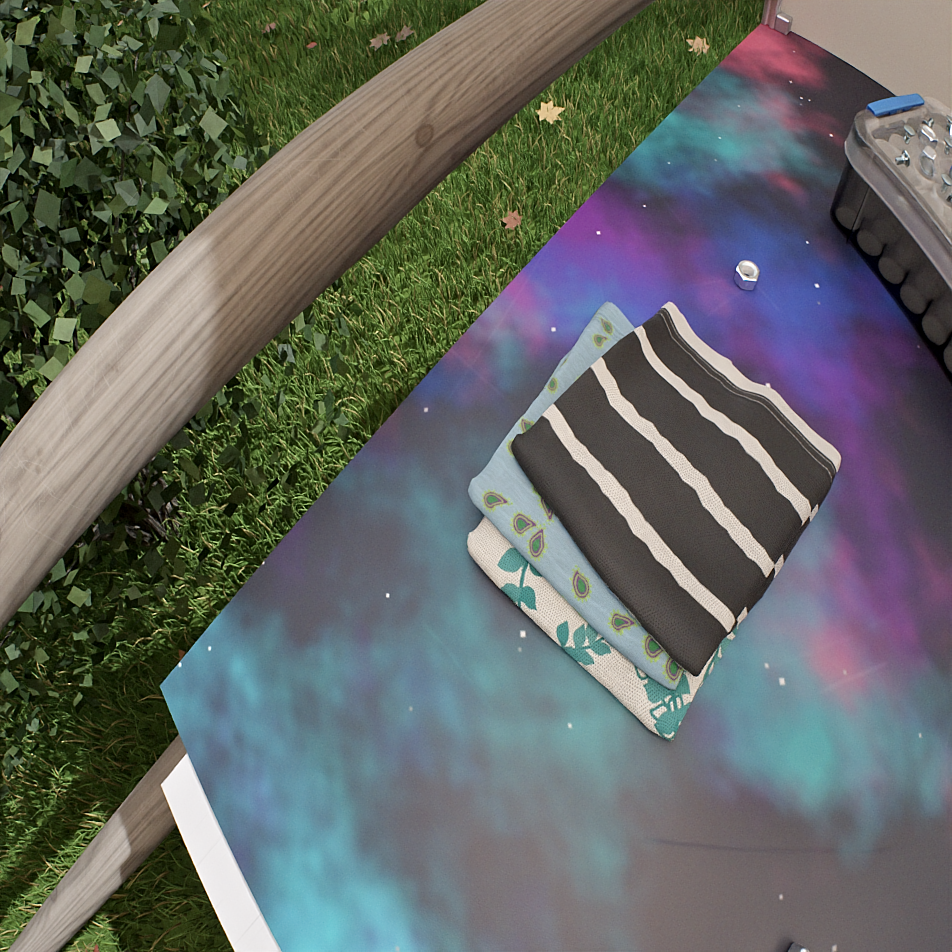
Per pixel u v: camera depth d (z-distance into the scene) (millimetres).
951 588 263
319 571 354
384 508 365
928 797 221
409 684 312
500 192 1491
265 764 307
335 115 361
